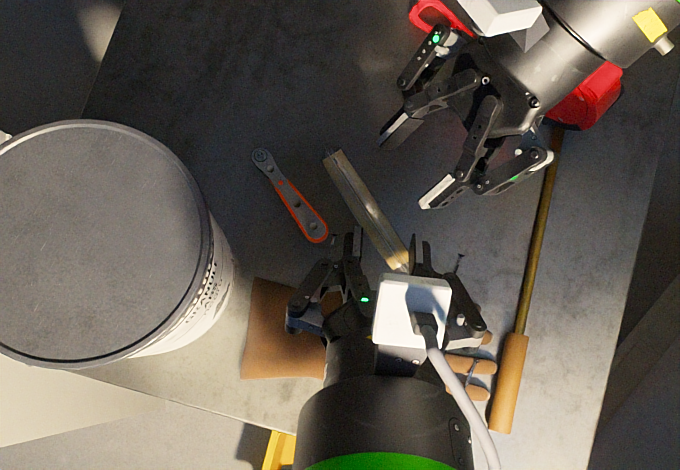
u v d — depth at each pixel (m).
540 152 0.482
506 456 0.693
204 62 0.766
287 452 1.506
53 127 0.542
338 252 0.729
